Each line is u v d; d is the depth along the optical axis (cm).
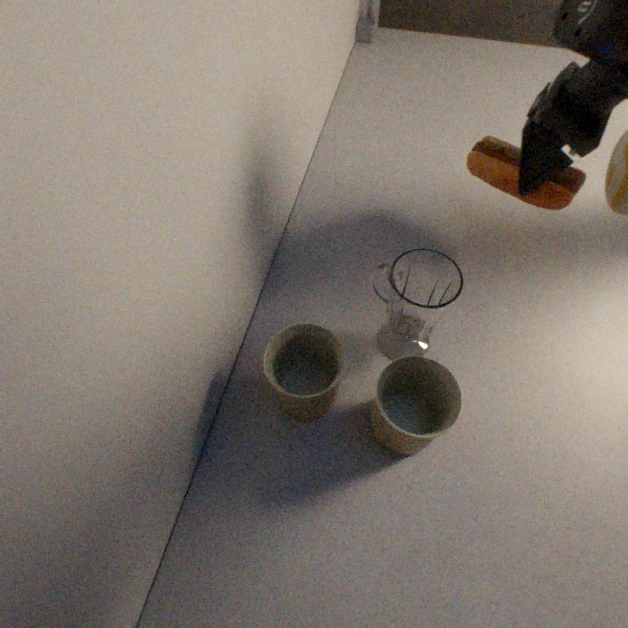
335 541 43.7
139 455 33.8
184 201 32.6
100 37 20.9
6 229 17.9
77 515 27.1
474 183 71.2
